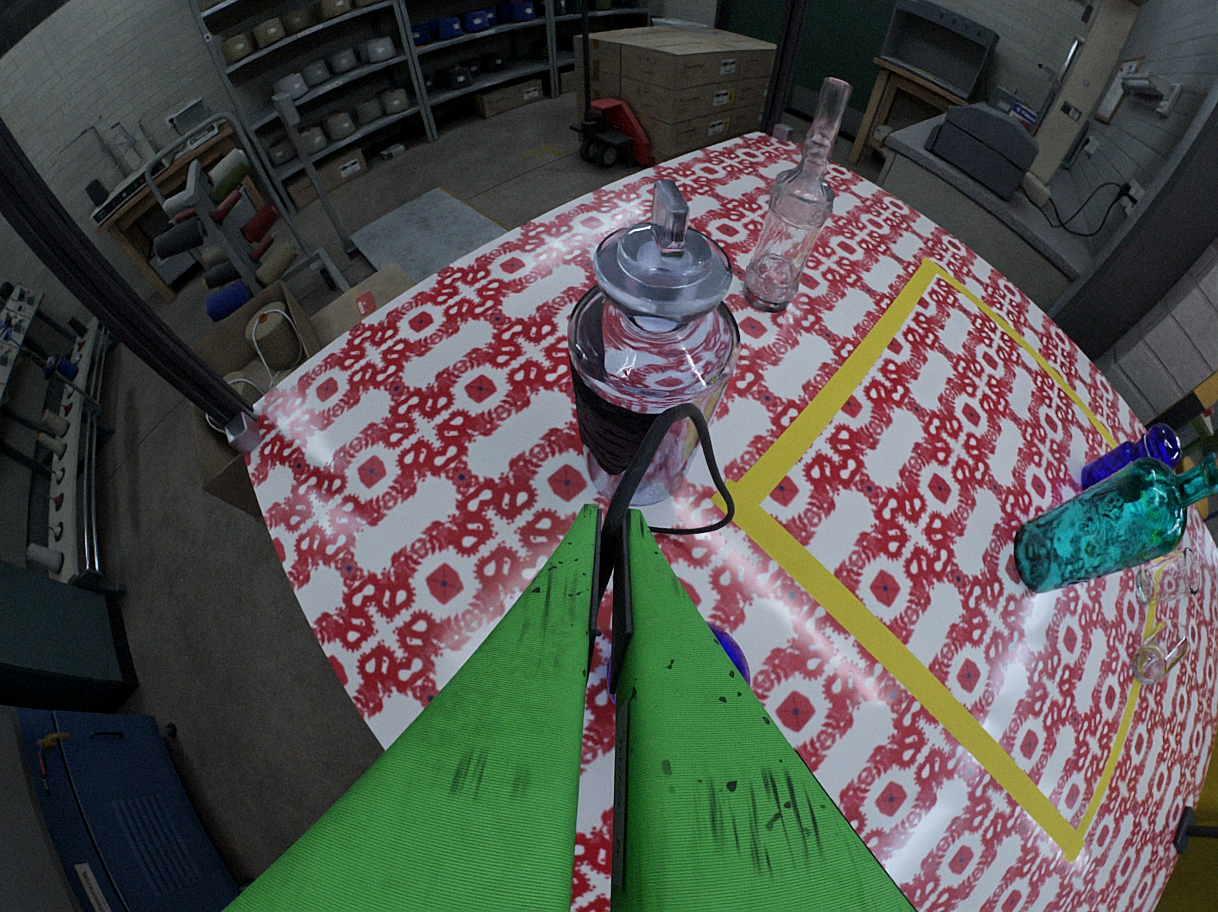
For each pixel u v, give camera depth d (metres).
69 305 1.431
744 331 0.388
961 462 0.318
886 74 1.723
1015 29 0.994
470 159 2.342
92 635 0.758
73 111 0.735
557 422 0.344
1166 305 0.267
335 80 1.777
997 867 0.136
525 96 2.777
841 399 0.351
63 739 0.356
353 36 1.870
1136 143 0.404
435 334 0.393
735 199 0.506
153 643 0.962
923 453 0.324
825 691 0.240
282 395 0.366
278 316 0.984
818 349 0.378
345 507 0.310
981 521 0.289
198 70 1.270
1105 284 0.378
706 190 0.515
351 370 0.377
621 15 2.875
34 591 0.568
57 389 1.437
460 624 0.270
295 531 0.300
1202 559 0.211
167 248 0.753
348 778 0.850
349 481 0.321
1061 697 0.199
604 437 0.220
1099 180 0.667
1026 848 0.136
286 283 1.836
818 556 0.287
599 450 0.241
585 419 0.225
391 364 0.378
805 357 0.374
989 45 1.065
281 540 0.295
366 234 1.878
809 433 0.335
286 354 1.043
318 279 1.821
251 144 1.951
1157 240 0.246
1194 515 0.247
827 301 0.411
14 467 0.852
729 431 0.337
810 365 0.369
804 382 0.360
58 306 1.350
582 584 0.074
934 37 1.442
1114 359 0.398
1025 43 1.011
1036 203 0.659
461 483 0.320
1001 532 0.283
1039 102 1.220
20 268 0.942
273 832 0.719
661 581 0.077
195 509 1.233
